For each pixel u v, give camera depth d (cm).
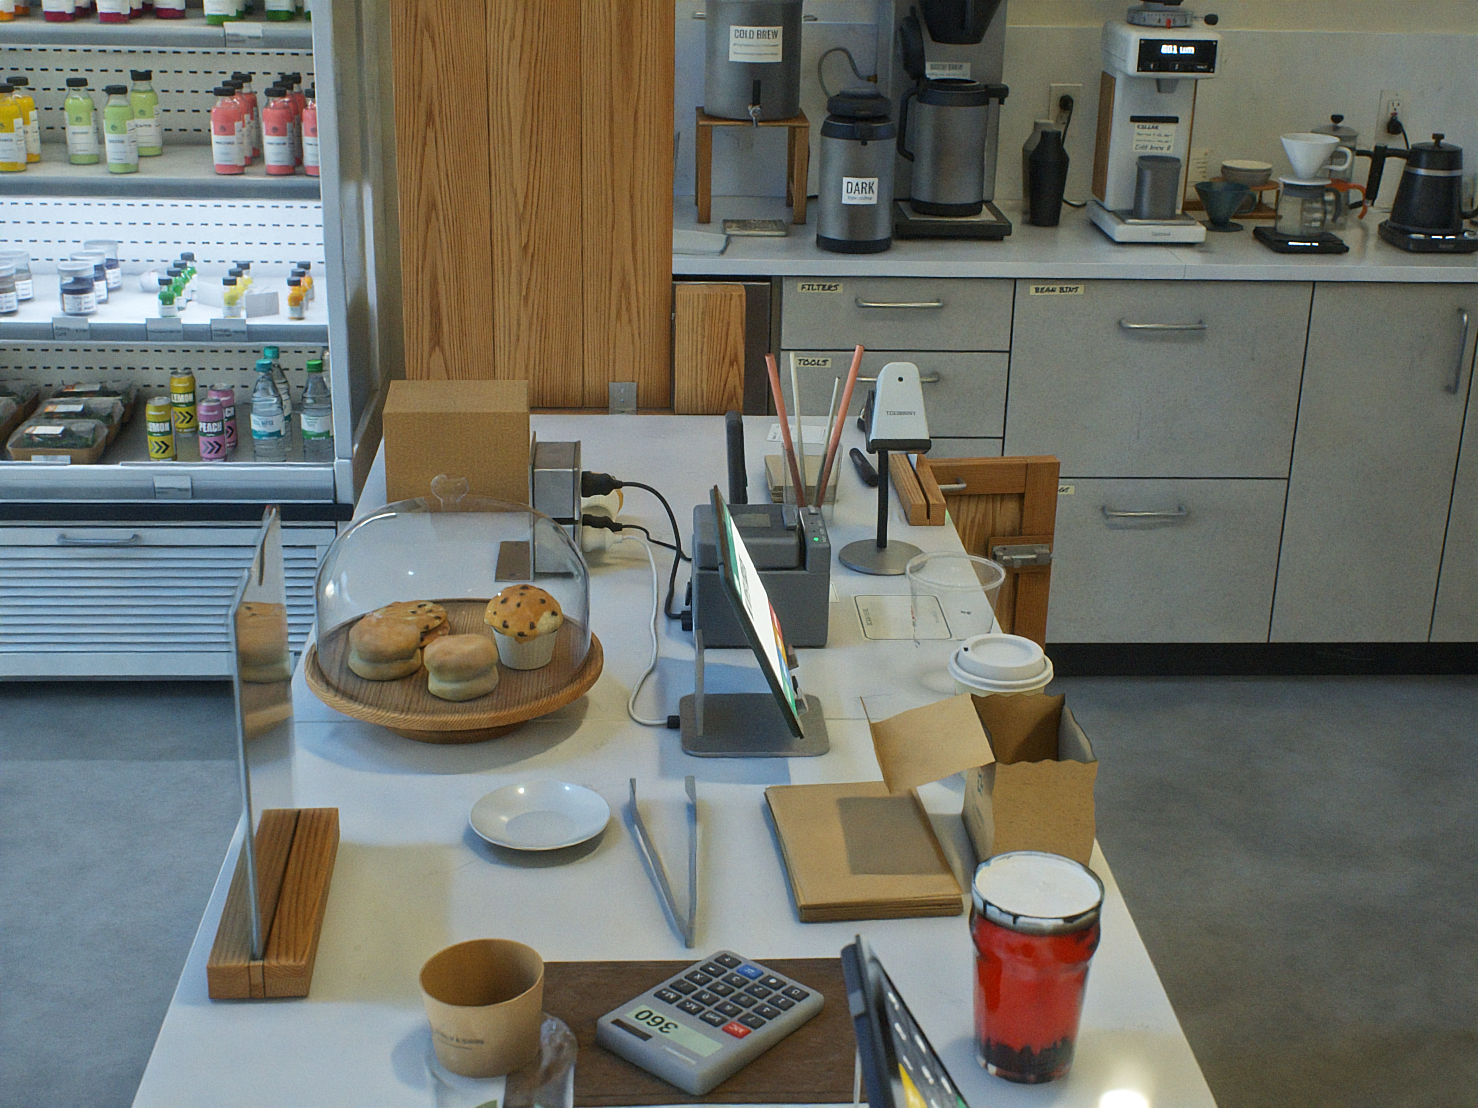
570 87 267.1
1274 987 313.6
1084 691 416.6
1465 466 406.0
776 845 167.4
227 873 160.8
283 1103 133.0
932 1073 107.8
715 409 283.5
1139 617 413.7
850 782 178.4
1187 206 436.1
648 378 284.0
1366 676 427.5
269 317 392.2
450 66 265.1
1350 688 421.4
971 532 305.6
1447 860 353.1
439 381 249.8
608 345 281.7
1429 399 400.2
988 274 383.1
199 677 398.9
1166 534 407.3
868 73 431.7
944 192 399.3
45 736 385.1
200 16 390.3
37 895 330.2
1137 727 401.0
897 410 215.7
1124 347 392.2
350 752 181.5
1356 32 435.4
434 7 261.9
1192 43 386.4
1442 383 399.2
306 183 381.2
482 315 278.8
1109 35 402.7
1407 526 410.0
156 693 404.5
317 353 432.4
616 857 164.8
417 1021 142.2
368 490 249.3
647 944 152.5
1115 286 387.6
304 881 153.8
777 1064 138.1
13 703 398.5
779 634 192.2
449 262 275.5
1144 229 398.2
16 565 385.0
